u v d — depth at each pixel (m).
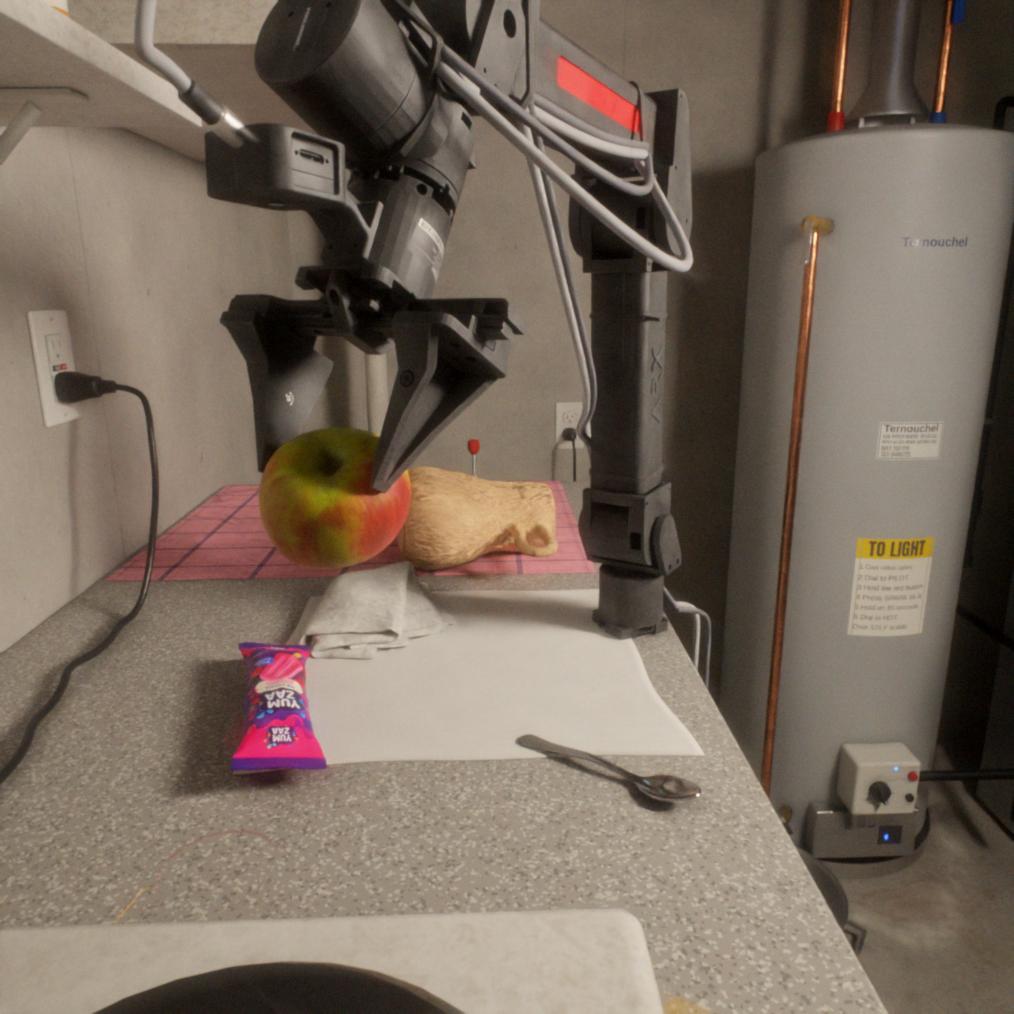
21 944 0.302
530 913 0.317
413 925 0.310
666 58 1.766
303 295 1.868
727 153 1.821
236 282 1.439
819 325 1.484
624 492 0.693
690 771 0.541
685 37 1.756
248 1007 0.261
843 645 1.597
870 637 1.582
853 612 1.575
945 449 1.496
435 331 0.351
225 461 1.363
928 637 1.606
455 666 0.692
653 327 0.658
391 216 0.389
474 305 0.372
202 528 1.096
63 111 0.583
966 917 1.610
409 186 0.393
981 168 1.367
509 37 0.420
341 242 0.389
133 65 0.517
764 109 1.800
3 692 0.653
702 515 2.044
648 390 0.667
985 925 1.590
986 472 2.042
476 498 0.914
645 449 0.679
